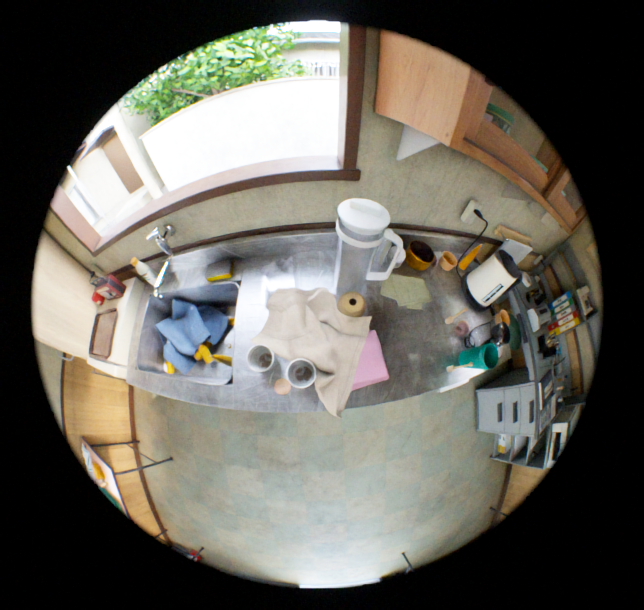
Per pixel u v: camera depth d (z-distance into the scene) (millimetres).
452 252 633
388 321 518
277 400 431
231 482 806
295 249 613
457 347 470
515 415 511
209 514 583
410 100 108
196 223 477
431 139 182
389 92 133
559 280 474
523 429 401
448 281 575
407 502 680
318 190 441
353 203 295
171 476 720
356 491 795
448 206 457
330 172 380
